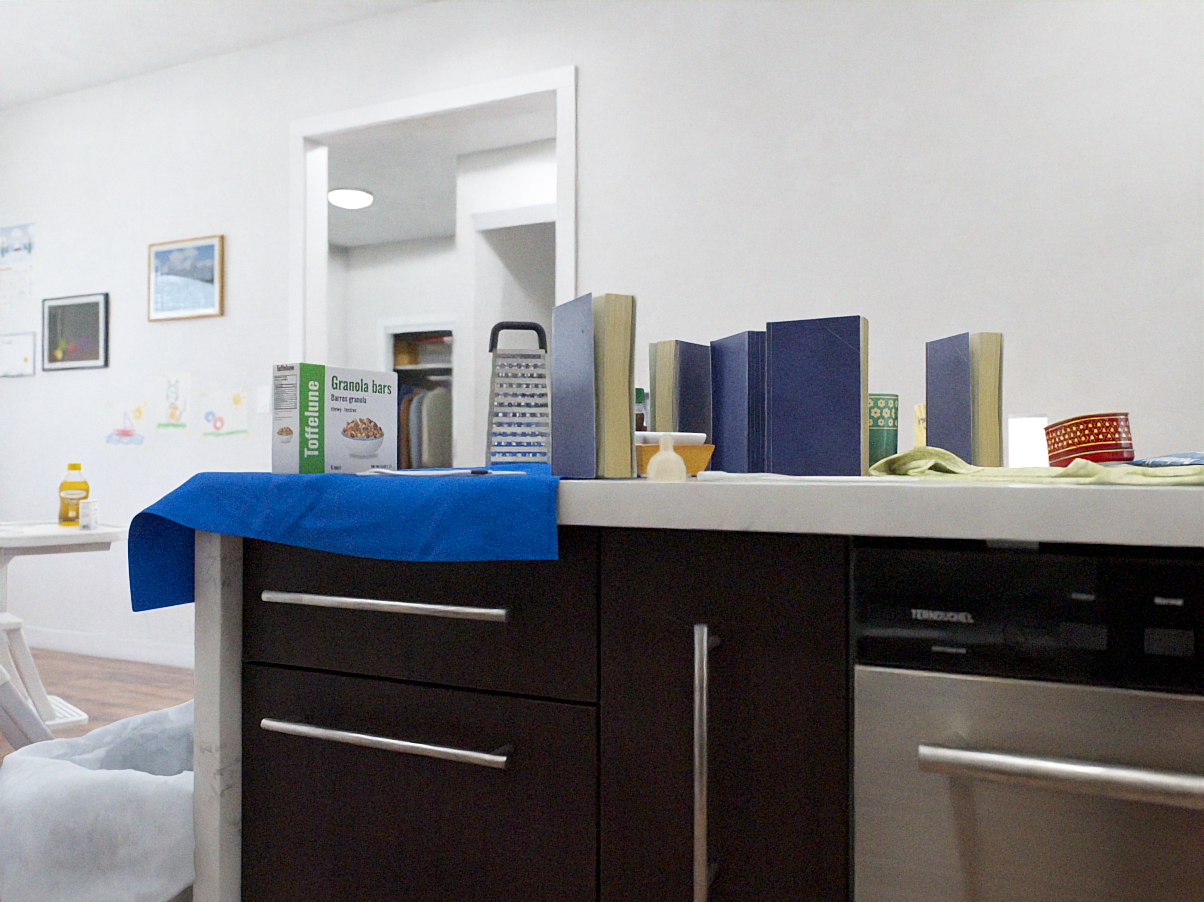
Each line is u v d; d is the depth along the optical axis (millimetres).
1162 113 2665
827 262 3064
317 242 4068
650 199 3331
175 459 4328
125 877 1030
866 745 778
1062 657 715
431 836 962
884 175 2989
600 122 3417
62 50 4172
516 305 5979
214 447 4224
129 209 4470
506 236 5870
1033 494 699
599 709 890
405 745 923
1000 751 688
